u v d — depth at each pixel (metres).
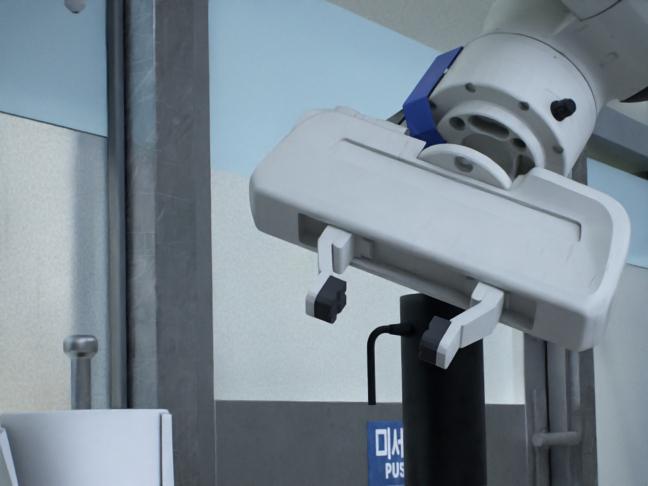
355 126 0.836
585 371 2.370
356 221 0.792
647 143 2.692
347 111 0.861
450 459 1.017
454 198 0.808
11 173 4.072
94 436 0.944
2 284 4.063
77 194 1.497
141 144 1.463
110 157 1.464
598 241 0.785
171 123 1.479
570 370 2.353
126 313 1.459
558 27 0.857
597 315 0.764
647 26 0.813
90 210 1.488
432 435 1.019
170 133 1.477
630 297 2.844
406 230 0.788
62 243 3.974
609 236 0.784
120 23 1.476
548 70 0.837
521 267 0.775
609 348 3.245
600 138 2.509
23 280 4.029
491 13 0.897
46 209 4.007
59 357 3.956
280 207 0.807
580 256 0.781
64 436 0.941
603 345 3.252
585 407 2.361
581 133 0.850
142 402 1.444
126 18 1.481
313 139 0.829
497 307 0.773
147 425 0.966
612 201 0.796
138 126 1.466
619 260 0.776
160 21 1.474
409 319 1.034
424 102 0.851
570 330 0.773
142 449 0.961
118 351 1.446
